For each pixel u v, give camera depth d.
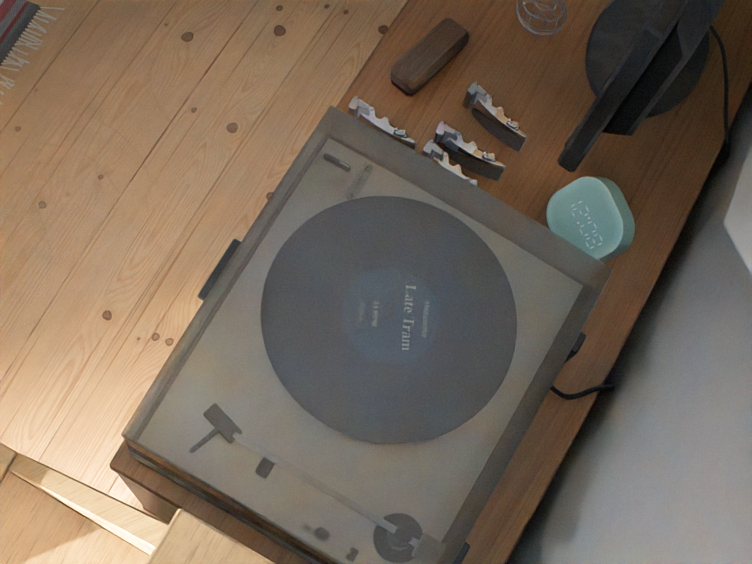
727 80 1.094
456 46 1.140
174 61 1.749
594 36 1.168
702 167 1.168
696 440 0.788
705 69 1.176
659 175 1.166
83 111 1.743
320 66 1.750
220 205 1.733
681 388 0.910
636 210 1.163
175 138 1.740
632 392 1.100
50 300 1.722
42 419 1.711
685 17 0.837
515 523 1.141
